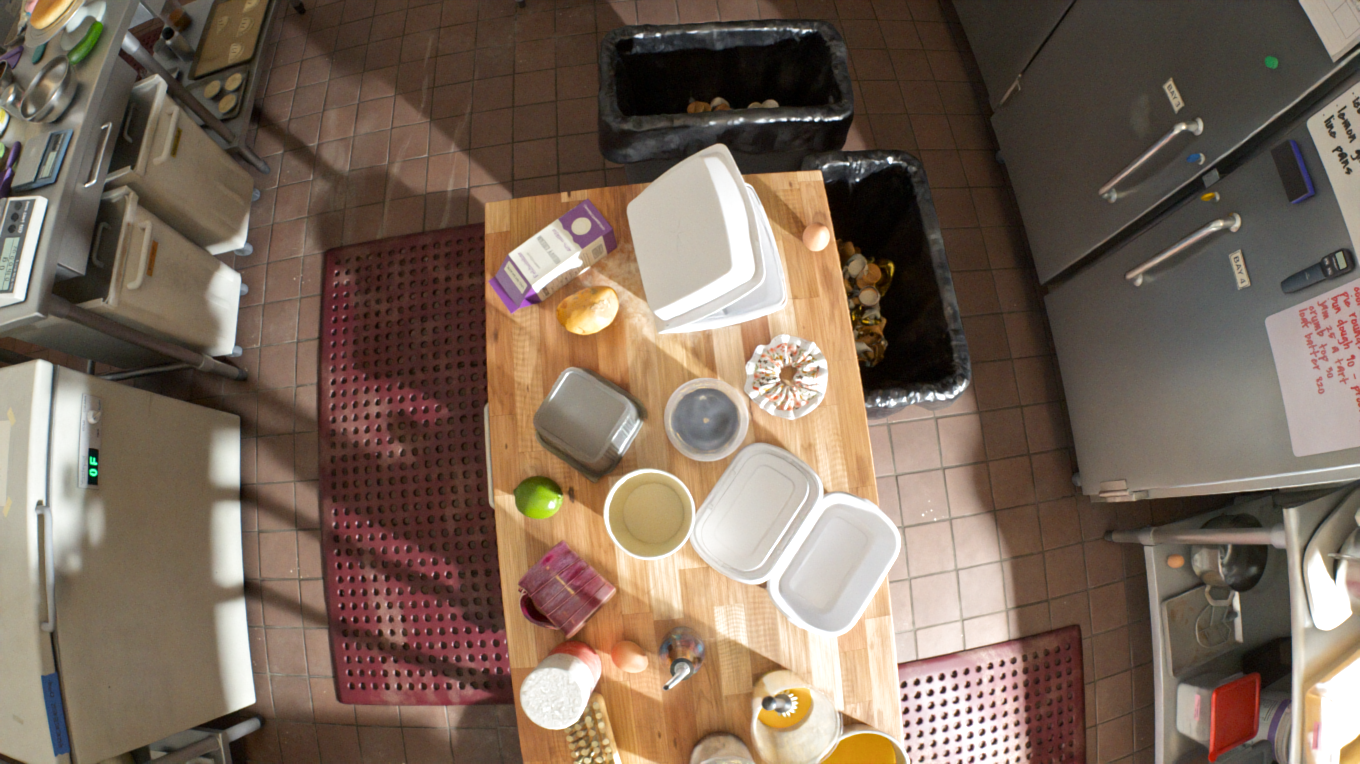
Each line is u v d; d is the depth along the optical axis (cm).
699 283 81.7
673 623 86.2
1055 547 174.8
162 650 122.8
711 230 80.4
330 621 167.0
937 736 161.5
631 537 85.7
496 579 170.6
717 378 93.8
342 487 175.2
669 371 93.9
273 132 203.8
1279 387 88.2
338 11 216.9
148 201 140.5
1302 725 86.1
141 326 136.7
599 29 212.6
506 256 90.5
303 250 193.2
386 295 188.2
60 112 101.9
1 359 120.4
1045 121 154.1
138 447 127.8
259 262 192.2
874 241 133.8
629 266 97.4
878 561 85.8
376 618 168.1
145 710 110.7
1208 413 108.5
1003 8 164.9
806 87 138.3
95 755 89.8
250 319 187.6
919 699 164.0
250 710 160.1
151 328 139.6
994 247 195.5
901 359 125.6
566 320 90.5
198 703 131.0
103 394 116.6
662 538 87.8
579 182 198.2
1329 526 92.5
